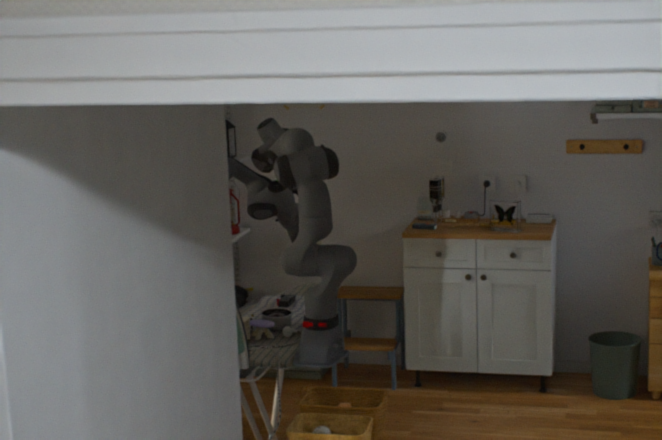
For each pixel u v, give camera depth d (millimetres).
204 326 2389
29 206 1689
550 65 1233
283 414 6125
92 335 1892
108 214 1944
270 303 4893
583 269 6466
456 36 1250
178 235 2245
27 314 1688
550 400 6181
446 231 6228
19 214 1662
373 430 5636
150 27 1320
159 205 2153
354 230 6725
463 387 6419
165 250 2184
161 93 1352
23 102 1395
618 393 6142
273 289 6913
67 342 1809
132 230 2038
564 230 6447
